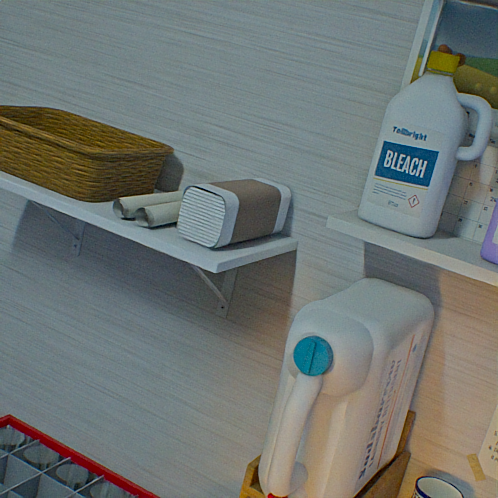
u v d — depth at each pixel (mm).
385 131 1268
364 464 1239
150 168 1525
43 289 1827
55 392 1850
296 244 1507
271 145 1514
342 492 1186
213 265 1255
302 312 1179
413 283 1418
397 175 1260
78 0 1680
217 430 1653
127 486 1743
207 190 1378
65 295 1799
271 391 1581
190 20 1561
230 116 1547
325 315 1136
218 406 1644
